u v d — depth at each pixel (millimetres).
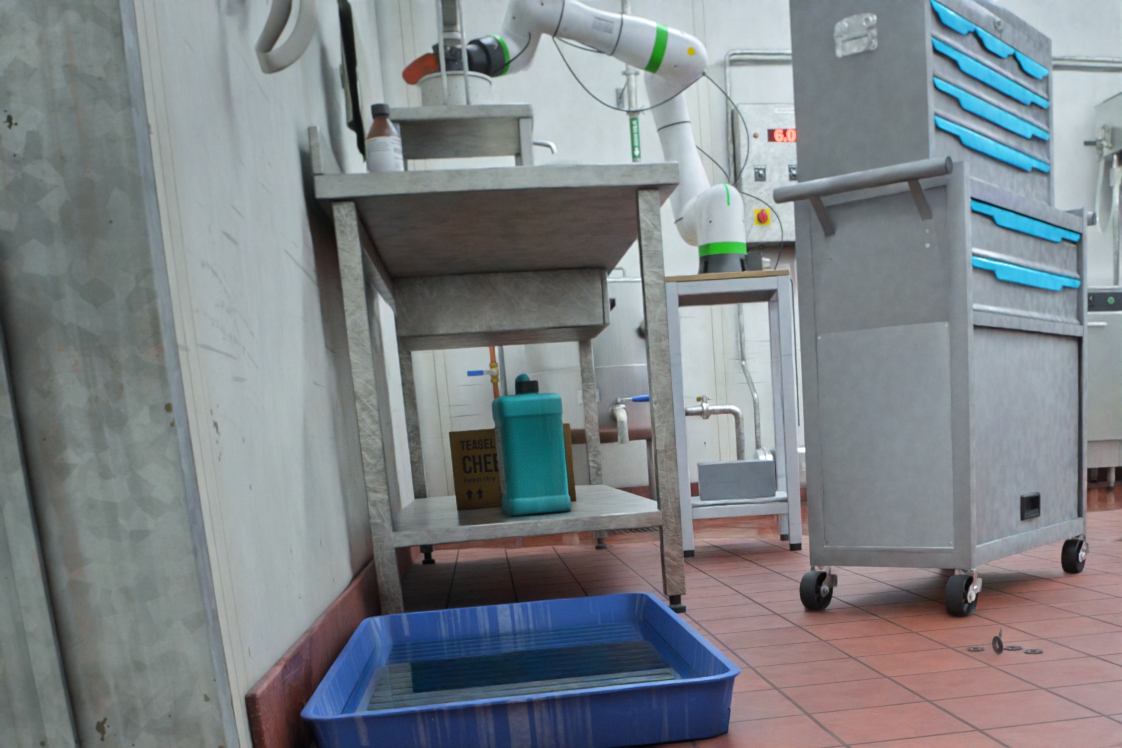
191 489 1015
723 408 4761
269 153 1604
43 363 946
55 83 895
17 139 899
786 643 1893
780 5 4829
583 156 4830
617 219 2359
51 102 898
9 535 962
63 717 1008
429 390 4943
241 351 1294
